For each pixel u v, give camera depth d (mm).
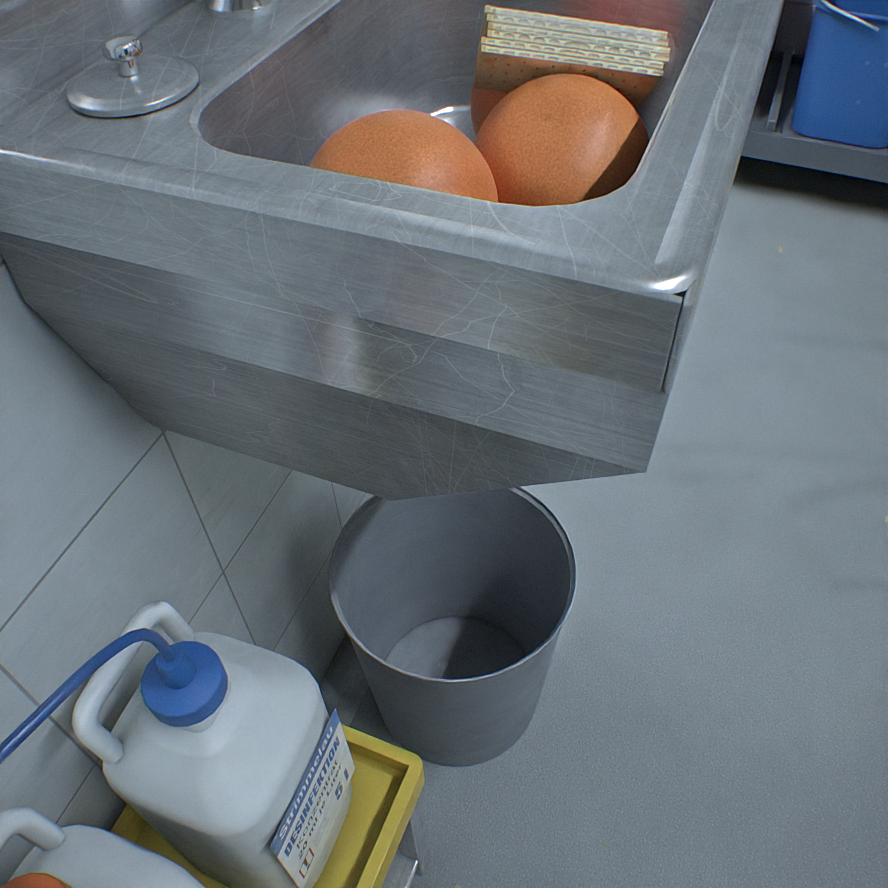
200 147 367
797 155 1747
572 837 969
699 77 403
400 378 376
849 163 1715
